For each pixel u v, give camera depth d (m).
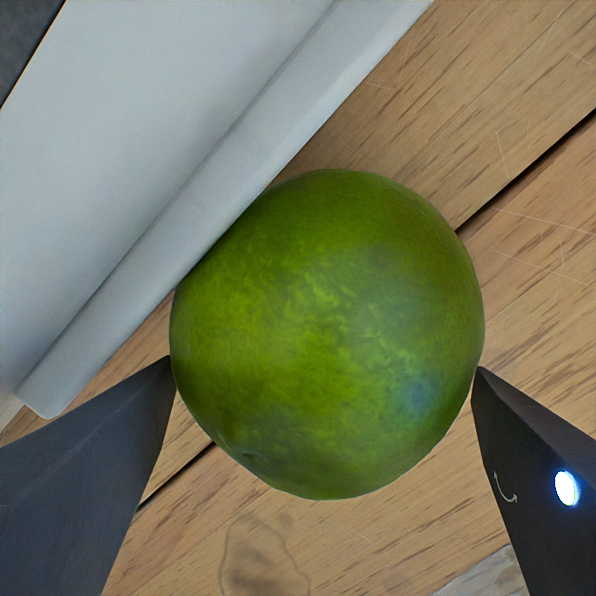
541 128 0.136
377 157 0.146
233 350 0.094
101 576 0.097
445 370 0.095
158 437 0.116
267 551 0.203
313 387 0.090
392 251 0.095
